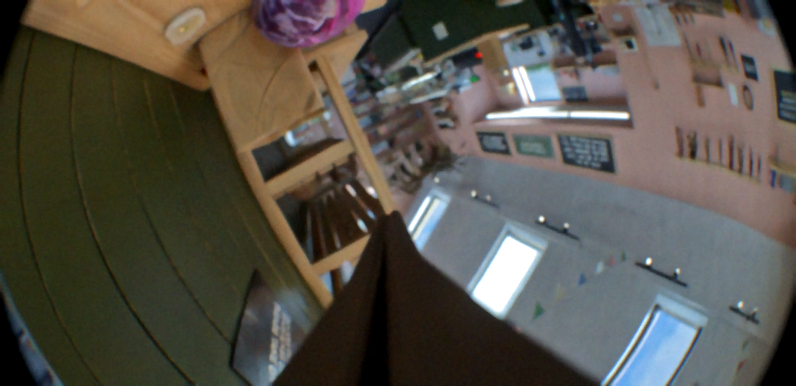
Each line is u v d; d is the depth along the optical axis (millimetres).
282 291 615
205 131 565
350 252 901
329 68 792
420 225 8366
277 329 450
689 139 1720
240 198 650
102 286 102
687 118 1651
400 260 56
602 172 3525
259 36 387
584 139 3643
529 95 5928
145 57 261
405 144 8726
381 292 53
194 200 390
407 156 8607
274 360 361
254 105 409
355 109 7871
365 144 858
